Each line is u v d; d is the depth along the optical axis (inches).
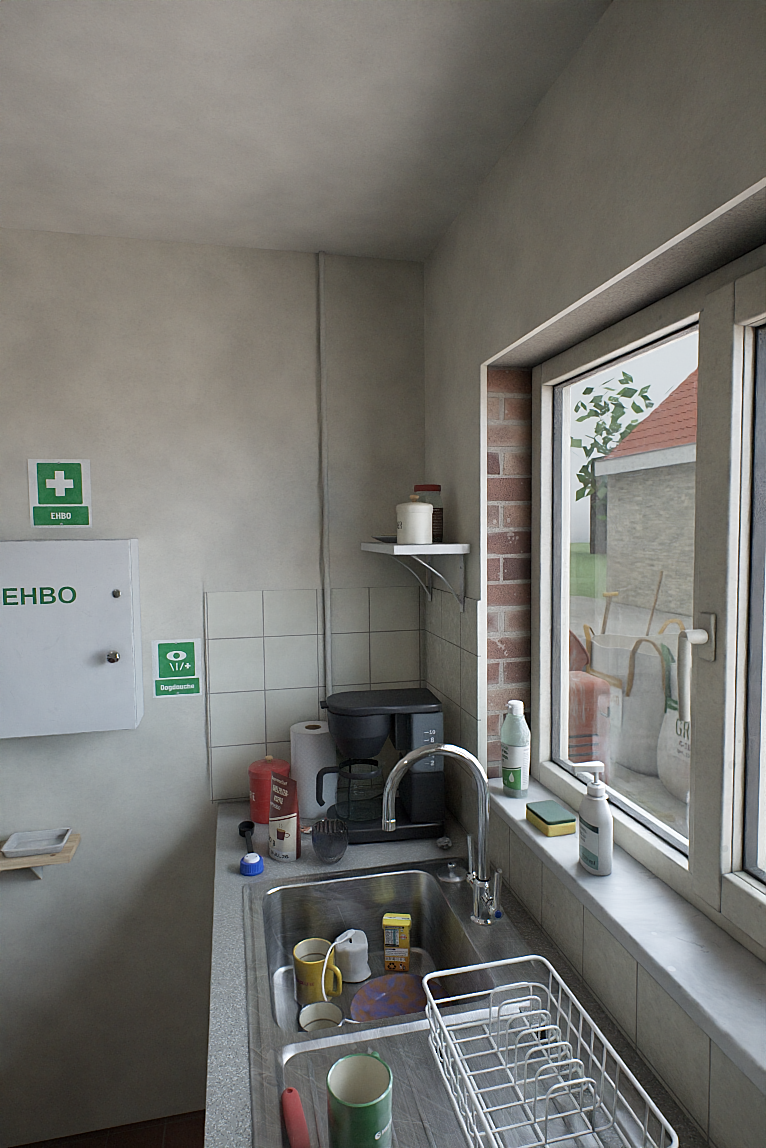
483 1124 29.54
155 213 64.60
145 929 74.52
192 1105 76.89
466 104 48.51
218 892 56.62
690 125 32.96
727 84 30.51
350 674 77.65
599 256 41.19
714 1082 32.53
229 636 74.32
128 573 65.86
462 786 67.49
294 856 61.93
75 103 47.92
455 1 39.02
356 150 54.24
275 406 74.23
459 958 51.52
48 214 64.57
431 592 76.04
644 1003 38.01
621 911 41.29
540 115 48.26
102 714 66.12
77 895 72.68
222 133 51.72
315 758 70.53
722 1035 31.51
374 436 76.91
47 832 70.84
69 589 64.73
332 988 53.26
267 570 75.12
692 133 32.84
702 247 35.65
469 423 63.88
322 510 76.10
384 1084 33.56
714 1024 32.06
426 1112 35.23
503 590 62.59
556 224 46.36
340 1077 33.83
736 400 36.41
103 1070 74.42
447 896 55.45
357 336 75.79
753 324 35.90
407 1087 36.82
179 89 46.53
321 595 76.34
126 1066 74.96
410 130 51.59
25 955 71.87
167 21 40.32
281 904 57.10
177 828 74.63
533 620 62.69
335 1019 47.25
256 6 39.24
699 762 39.51
